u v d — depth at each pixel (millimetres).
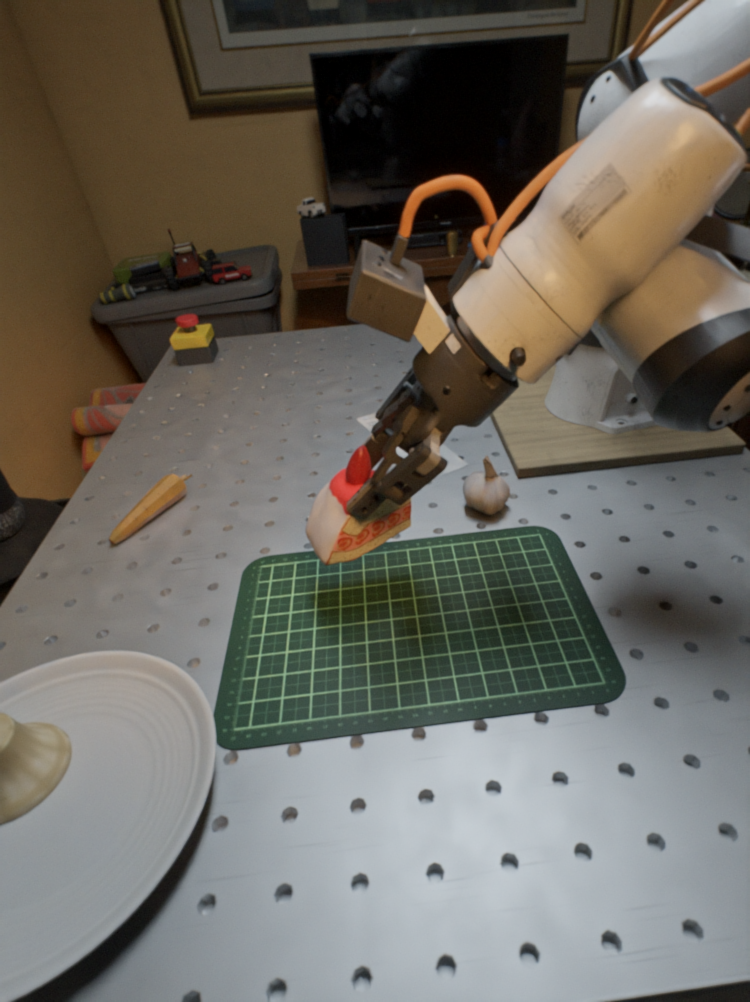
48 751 418
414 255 1714
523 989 312
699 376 351
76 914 344
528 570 569
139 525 662
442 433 415
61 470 1502
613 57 1738
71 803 403
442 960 335
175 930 345
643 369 382
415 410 424
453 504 669
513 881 354
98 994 323
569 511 644
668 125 293
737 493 651
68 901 352
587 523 625
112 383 1861
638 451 703
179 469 771
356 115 1543
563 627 509
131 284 1723
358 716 451
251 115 1747
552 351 371
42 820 395
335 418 859
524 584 554
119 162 1786
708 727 427
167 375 1034
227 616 549
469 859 366
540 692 457
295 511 678
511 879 355
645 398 393
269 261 1788
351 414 866
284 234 1975
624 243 321
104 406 1501
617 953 332
